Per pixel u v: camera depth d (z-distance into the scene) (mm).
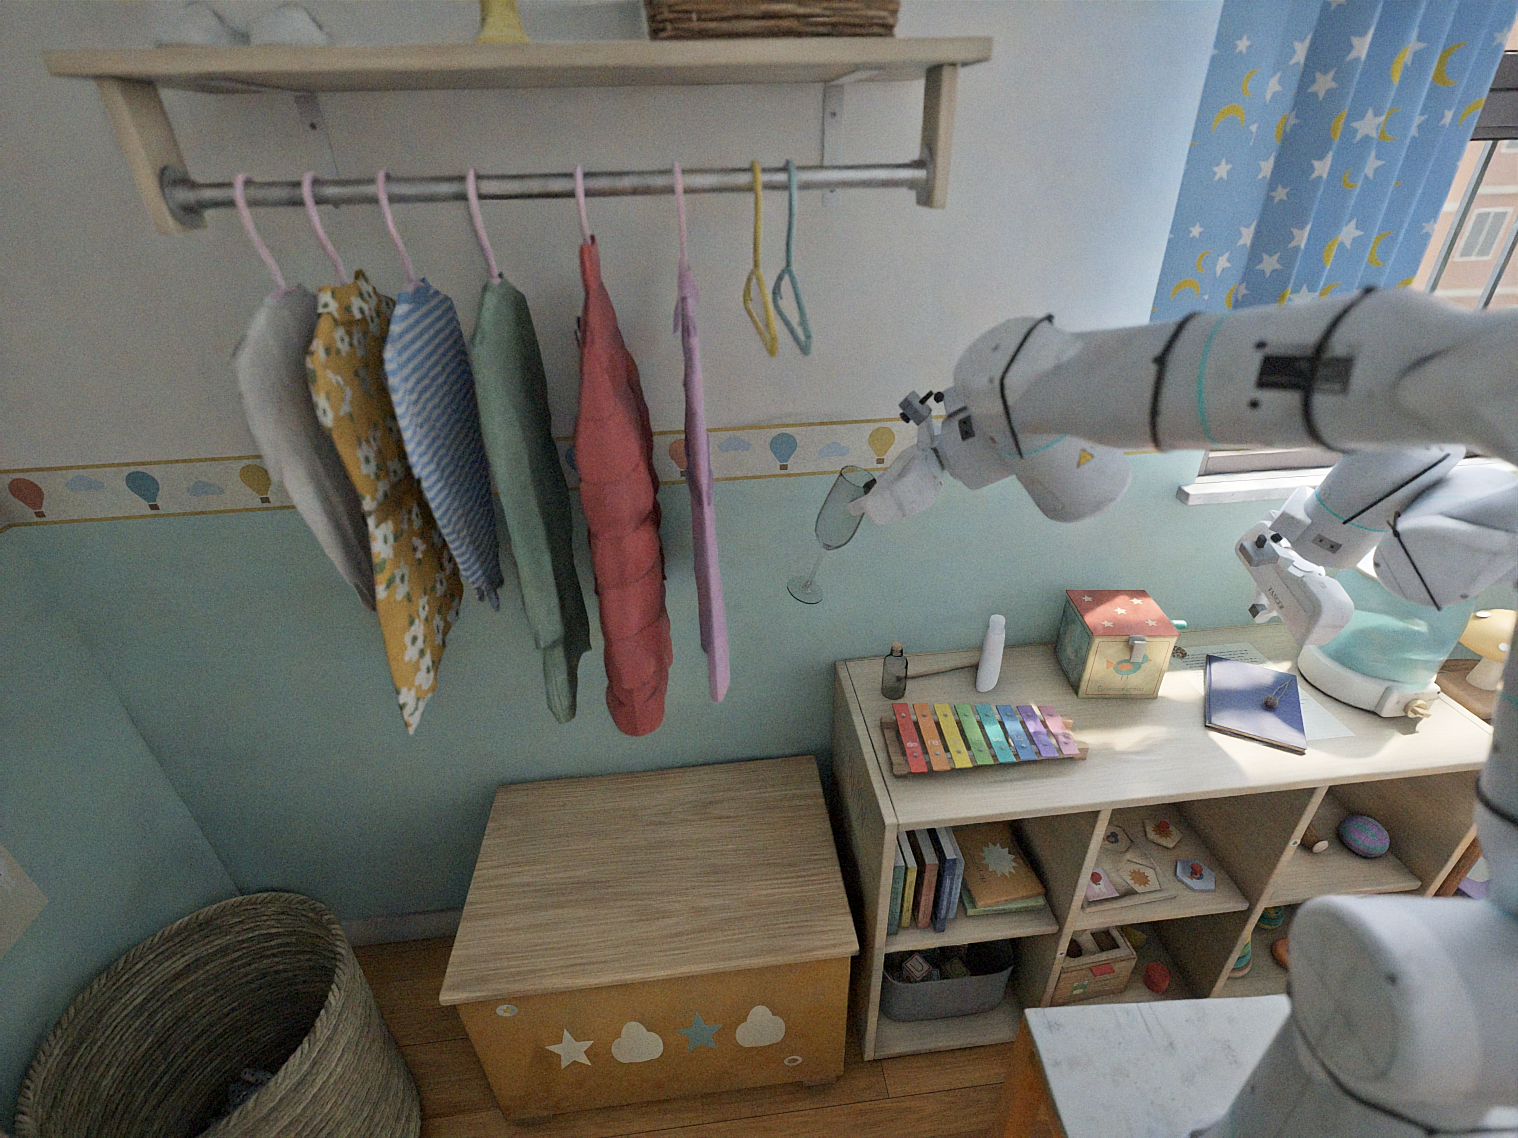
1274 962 1394
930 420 891
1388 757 1046
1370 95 770
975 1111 1241
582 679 1251
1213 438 540
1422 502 827
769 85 846
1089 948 1310
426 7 777
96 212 837
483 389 663
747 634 1241
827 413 1057
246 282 889
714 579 778
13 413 936
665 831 1229
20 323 885
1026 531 1198
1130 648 1115
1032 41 852
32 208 828
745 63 636
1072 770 1038
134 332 904
